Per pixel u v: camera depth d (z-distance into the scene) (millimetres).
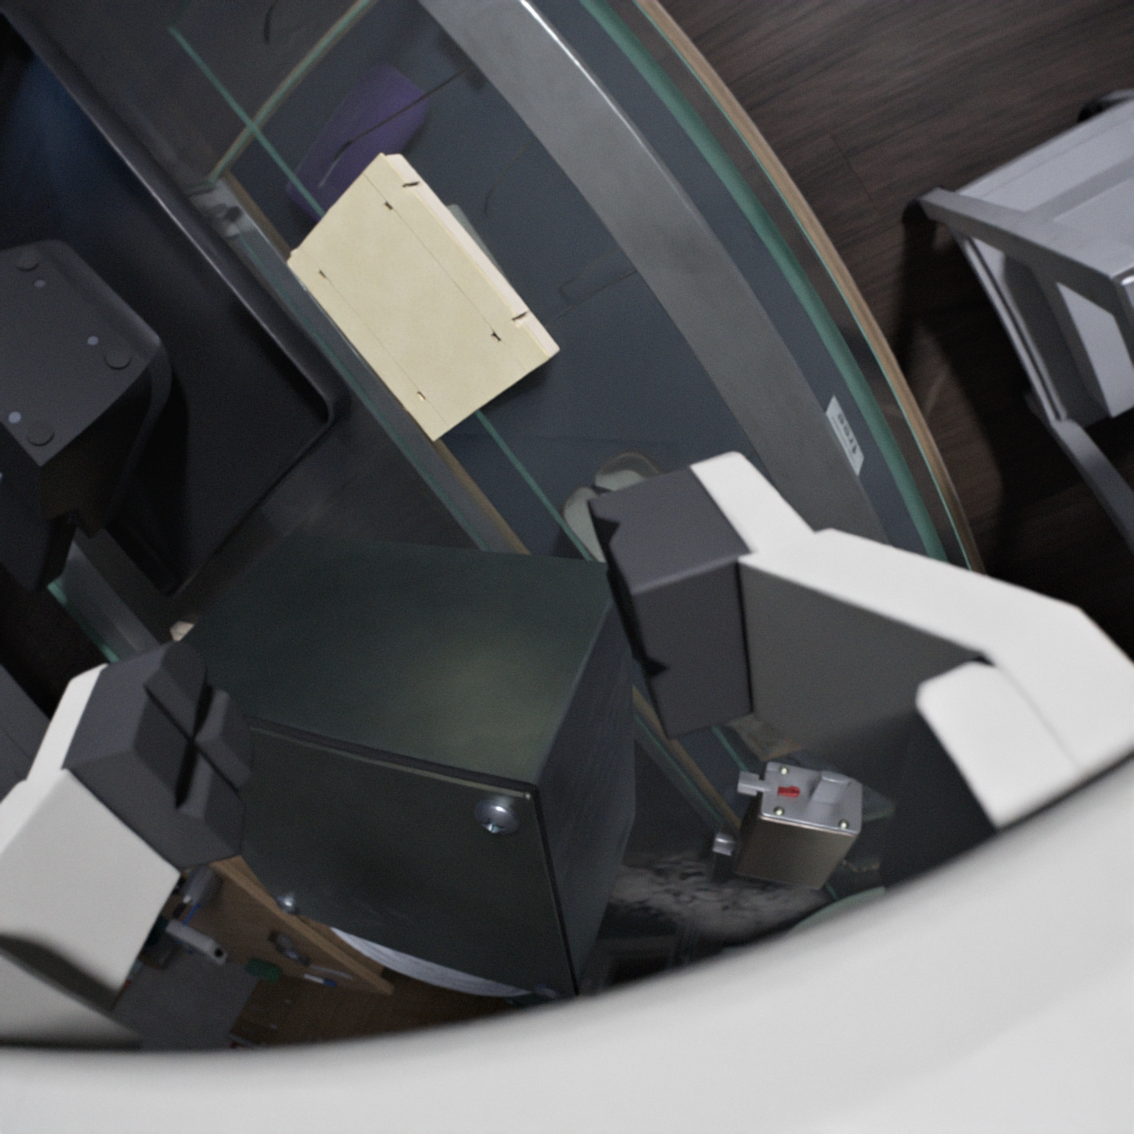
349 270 195
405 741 181
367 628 224
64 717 55
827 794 259
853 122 796
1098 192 514
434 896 219
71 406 193
